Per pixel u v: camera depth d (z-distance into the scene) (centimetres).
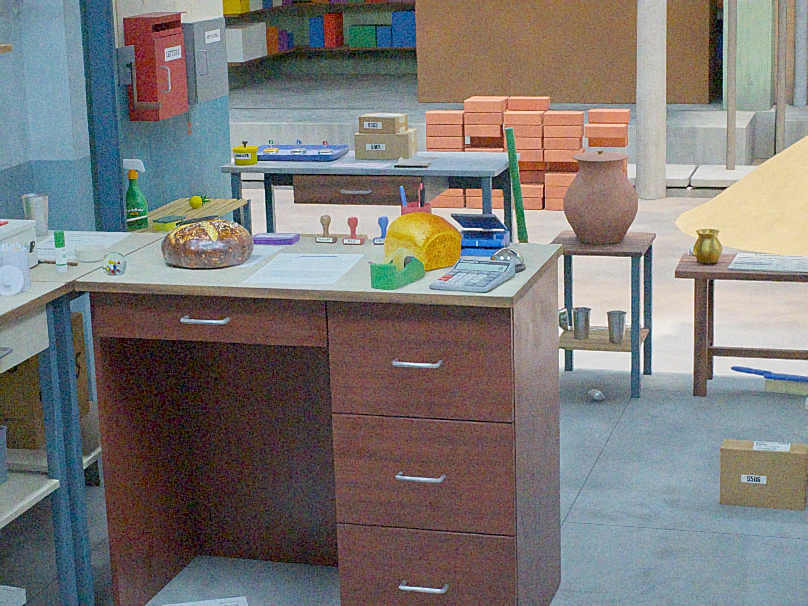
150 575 424.0
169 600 424.1
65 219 491.1
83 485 400.5
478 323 362.6
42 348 378.3
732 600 413.1
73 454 396.5
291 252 407.5
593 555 444.3
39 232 437.1
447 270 382.5
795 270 561.2
